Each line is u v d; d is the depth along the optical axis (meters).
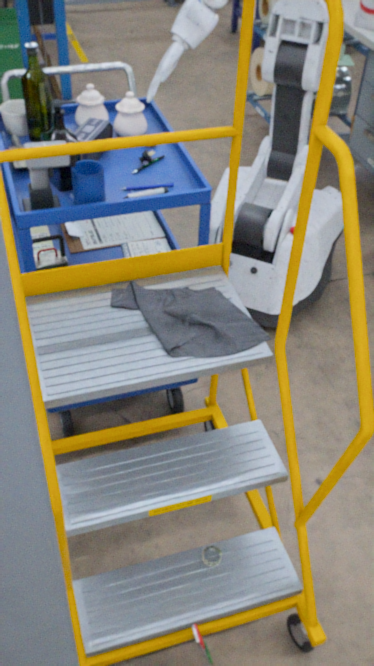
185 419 2.117
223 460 1.612
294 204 2.625
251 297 2.585
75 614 1.469
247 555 1.687
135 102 1.912
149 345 1.553
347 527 2.030
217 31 5.333
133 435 2.087
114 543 1.964
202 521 2.028
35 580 0.734
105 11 5.608
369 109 2.806
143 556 1.936
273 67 2.330
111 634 1.532
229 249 1.754
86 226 2.240
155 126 2.038
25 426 0.567
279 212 2.468
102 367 1.493
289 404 1.544
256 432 1.680
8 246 0.970
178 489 1.546
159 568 1.653
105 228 2.235
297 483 1.575
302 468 2.188
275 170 2.658
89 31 5.229
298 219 1.293
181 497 1.530
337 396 2.431
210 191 1.715
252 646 1.756
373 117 2.788
